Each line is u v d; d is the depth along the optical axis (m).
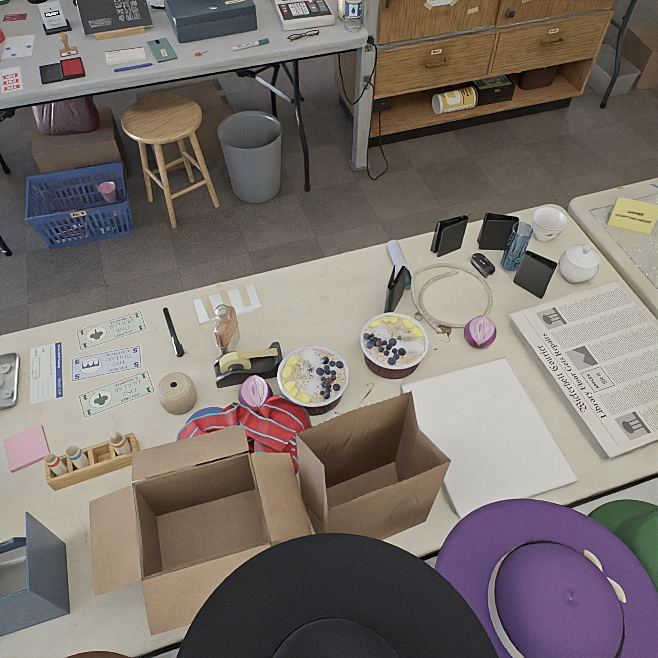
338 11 2.210
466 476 1.125
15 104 1.958
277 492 0.977
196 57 2.071
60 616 0.991
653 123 3.093
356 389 1.263
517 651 0.769
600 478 1.145
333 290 1.430
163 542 1.065
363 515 0.909
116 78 1.995
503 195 2.749
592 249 1.411
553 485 1.115
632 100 3.219
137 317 1.378
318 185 2.789
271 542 0.980
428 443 0.901
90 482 1.137
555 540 0.888
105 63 2.046
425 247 1.517
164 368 1.294
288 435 1.134
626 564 0.867
